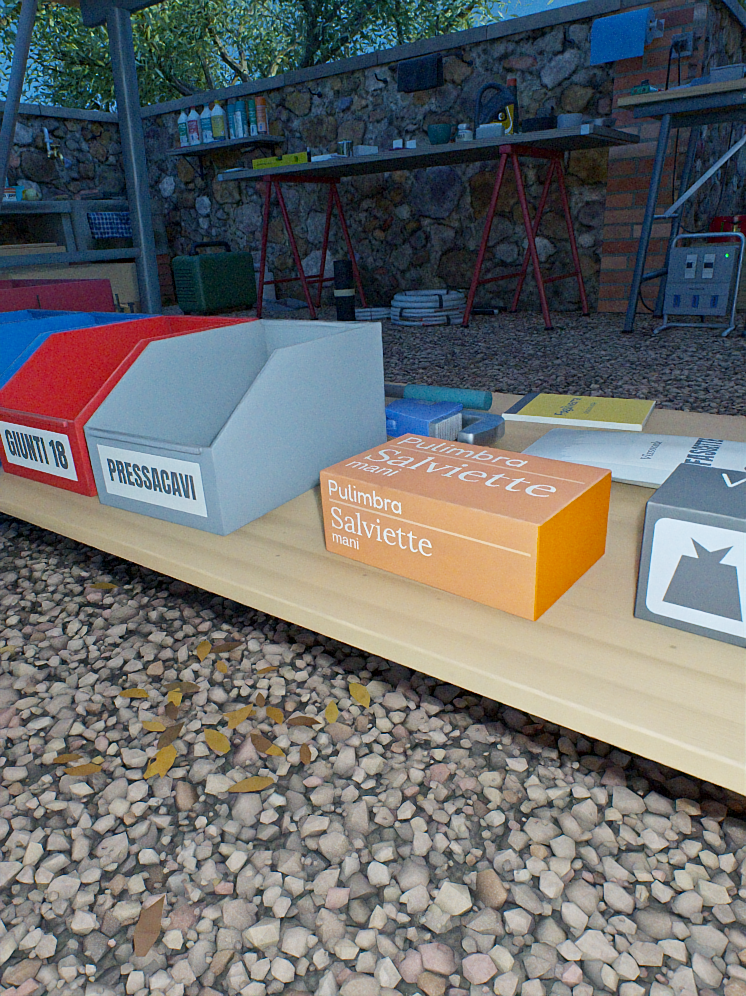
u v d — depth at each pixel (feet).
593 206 10.226
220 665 2.365
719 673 1.048
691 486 1.169
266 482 1.729
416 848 1.655
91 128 15.129
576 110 9.921
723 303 8.026
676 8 8.816
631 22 8.738
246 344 2.258
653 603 1.172
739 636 1.100
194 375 2.085
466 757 1.948
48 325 2.768
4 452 2.148
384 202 12.299
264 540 1.595
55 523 1.803
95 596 2.907
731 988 1.311
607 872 1.570
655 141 9.453
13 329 2.659
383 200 12.300
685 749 0.912
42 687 2.325
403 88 11.043
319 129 12.587
